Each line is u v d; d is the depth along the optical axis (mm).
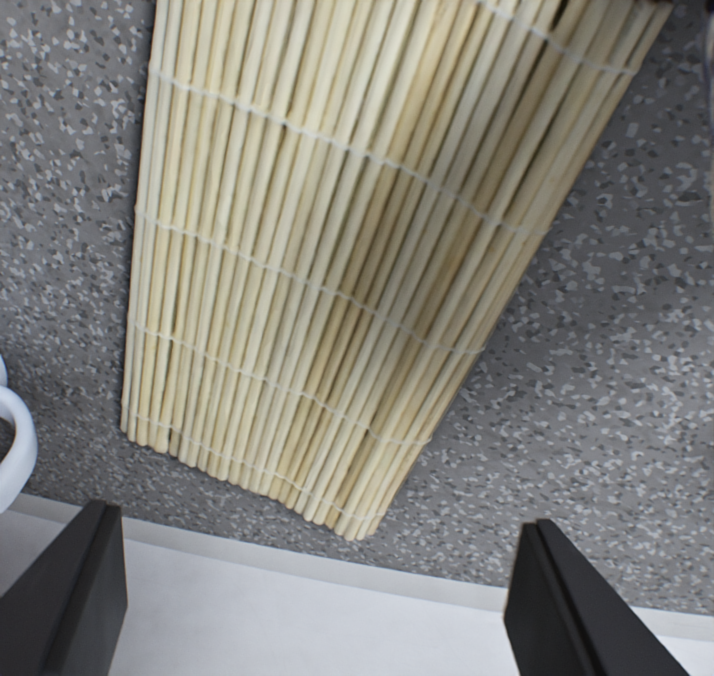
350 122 209
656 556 310
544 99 184
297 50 197
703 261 215
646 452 272
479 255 223
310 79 202
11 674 71
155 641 369
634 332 238
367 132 209
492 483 306
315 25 190
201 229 248
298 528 368
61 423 366
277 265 250
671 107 188
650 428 263
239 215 240
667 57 179
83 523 98
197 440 321
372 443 291
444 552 348
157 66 210
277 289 258
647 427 264
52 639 78
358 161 216
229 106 214
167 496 382
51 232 280
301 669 351
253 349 278
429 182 214
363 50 193
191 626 373
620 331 240
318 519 334
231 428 310
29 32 223
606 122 189
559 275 232
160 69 210
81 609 84
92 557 92
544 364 258
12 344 334
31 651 75
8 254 294
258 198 233
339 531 334
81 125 243
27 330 324
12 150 258
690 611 331
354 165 217
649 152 198
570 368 256
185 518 392
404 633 359
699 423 256
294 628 367
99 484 395
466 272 227
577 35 171
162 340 288
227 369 289
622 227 215
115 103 233
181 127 222
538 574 98
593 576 95
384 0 182
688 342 235
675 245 214
